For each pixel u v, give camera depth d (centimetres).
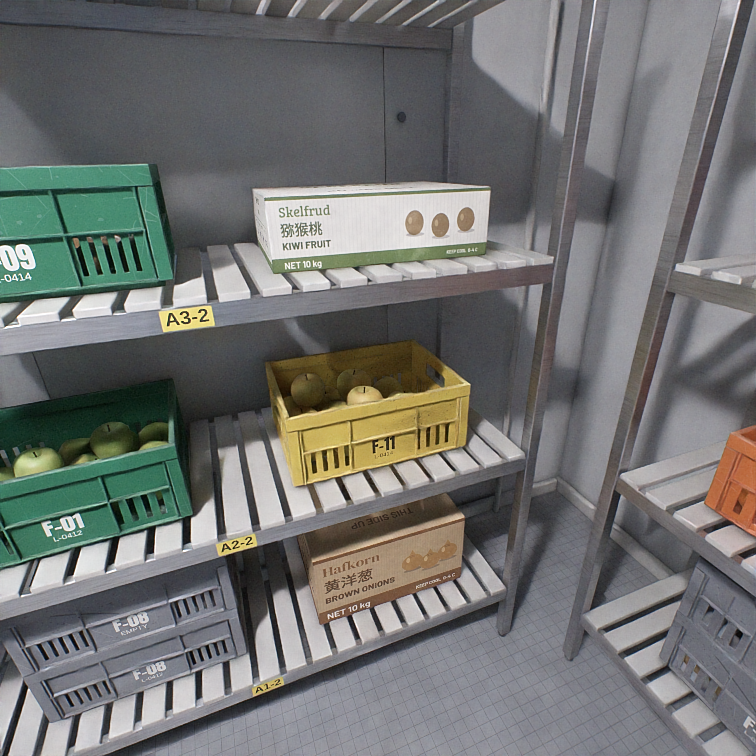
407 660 126.8
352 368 118.4
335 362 116.3
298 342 124.0
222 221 105.2
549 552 160.1
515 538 114.5
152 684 100.1
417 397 93.6
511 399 155.8
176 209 100.8
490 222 130.4
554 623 135.8
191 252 95.7
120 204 62.8
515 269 81.7
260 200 76.1
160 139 94.7
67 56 84.5
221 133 98.1
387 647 130.3
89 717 95.7
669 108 120.5
